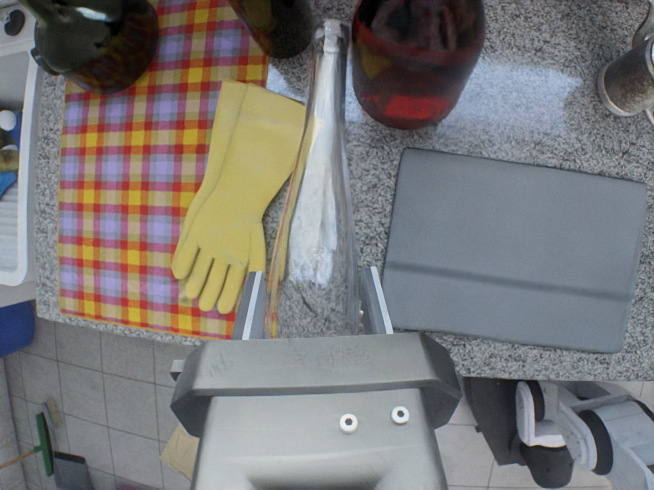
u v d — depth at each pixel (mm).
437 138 412
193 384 124
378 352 134
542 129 394
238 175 431
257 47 434
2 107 790
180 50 449
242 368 129
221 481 99
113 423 1535
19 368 1609
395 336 140
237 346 137
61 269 499
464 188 406
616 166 383
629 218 377
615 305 386
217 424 114
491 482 1301
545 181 393
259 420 115
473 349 423
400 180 416
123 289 484
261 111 422
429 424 115
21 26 490
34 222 503
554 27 381
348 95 423
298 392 123
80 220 488
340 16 418
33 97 503
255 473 101
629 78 320
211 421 115
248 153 429
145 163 466
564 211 391
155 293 477
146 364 1479
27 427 1637
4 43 503
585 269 391
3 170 747
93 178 480
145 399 1494
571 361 406
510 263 404
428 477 99
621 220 379
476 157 404
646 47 287
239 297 459
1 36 503
